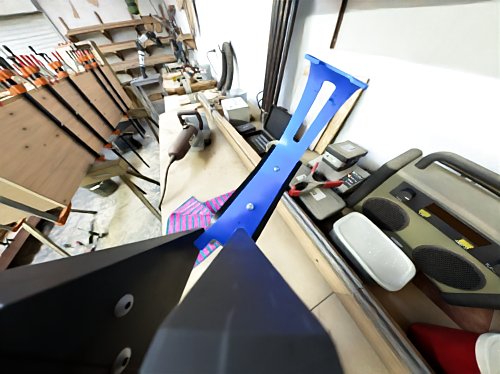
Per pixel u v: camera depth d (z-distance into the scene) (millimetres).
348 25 334
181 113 556
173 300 63
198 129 607
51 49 2648
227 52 924
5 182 462
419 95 276
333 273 236
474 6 174
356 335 218
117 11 2751
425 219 222
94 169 849
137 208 1457
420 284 254
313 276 281
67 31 2501
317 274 283
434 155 214
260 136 650
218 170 514
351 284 214
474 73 200
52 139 676
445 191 203
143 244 55
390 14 259
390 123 346
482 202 185
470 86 210
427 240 230
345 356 203
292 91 621
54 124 707
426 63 246
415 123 301
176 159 485
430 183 215
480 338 134
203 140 623
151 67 3747
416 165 242
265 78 602
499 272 150
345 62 381
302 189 367
